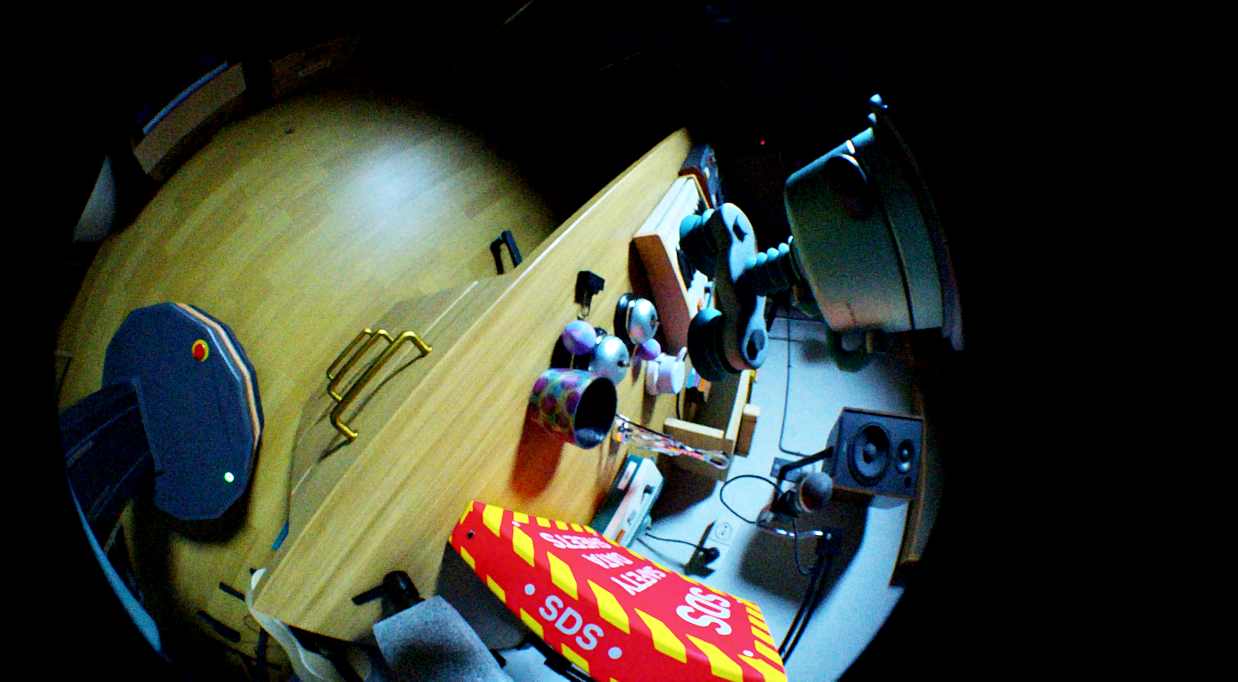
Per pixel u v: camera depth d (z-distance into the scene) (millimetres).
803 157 903
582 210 323
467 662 108
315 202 647
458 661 109
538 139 1141
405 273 882
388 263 841
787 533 228
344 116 608
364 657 452
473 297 356
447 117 844
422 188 860
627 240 372
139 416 208
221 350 389
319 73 436
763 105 1781
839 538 131
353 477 183
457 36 725
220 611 369
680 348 461
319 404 499
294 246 639
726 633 90
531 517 299
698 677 55
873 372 333
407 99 724
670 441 320
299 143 547
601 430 284
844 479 211
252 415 499
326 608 160
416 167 827
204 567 394
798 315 674
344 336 787
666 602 148
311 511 169
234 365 428
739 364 80
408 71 678
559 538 256
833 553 126
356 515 185
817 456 320
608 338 313
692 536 524
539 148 1153
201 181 352
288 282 648
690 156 557
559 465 330
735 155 671
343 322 779
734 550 425
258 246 562
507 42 894
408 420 208
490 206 1043
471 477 252
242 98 287
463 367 234
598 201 323
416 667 101
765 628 86
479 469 256
